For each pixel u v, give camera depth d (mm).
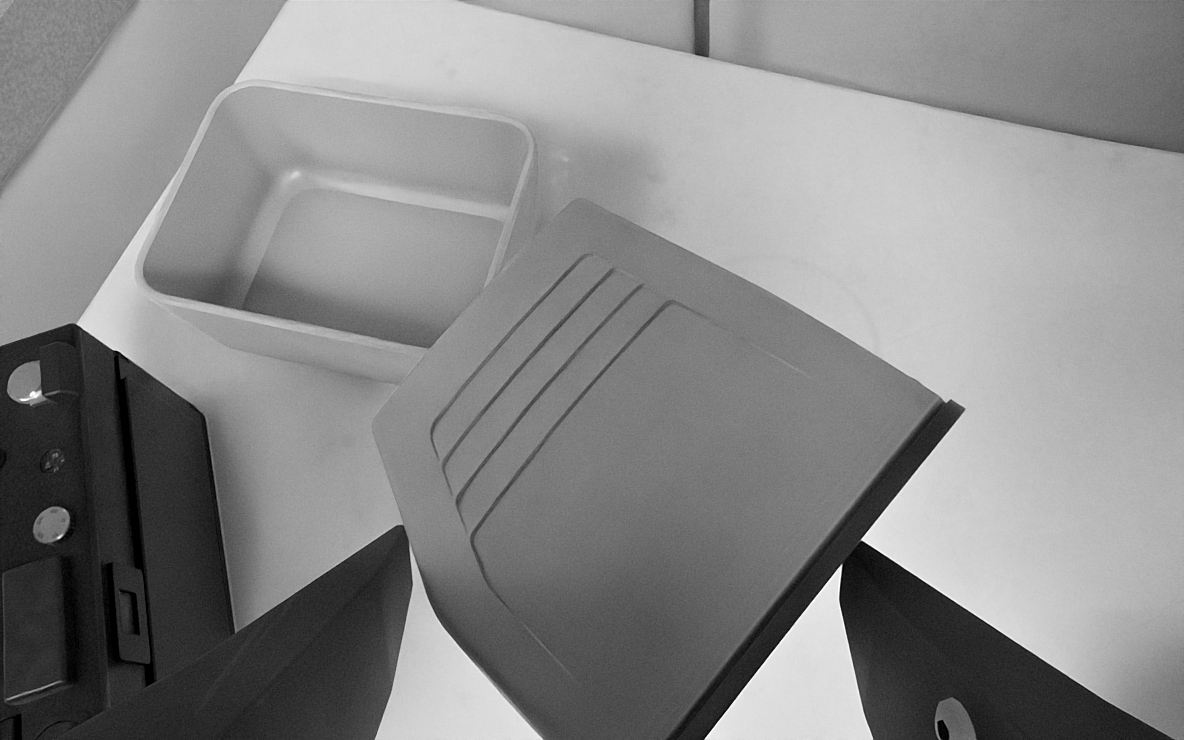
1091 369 282
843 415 109
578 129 348
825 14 371
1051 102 366
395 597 119
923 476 277
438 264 329
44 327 400
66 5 354
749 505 107
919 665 95
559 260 126
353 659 105
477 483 117
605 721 102
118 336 343
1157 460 269
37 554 230
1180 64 333
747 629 102
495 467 117
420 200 341
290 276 337
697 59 352
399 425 122
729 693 100
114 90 392
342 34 386
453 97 364
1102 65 343
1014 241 302
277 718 88
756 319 116
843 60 389
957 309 296
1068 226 301
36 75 352
